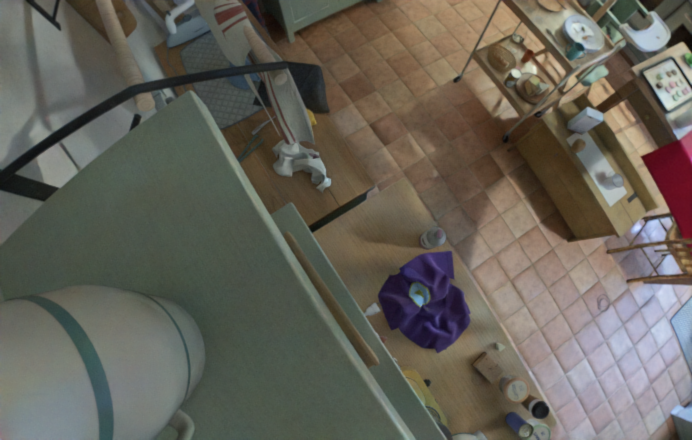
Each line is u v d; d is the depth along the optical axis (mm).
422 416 430
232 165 157
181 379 111
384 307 891
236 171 157
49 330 67
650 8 1676
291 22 1764
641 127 1903
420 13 1986
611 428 1697
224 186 156
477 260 1812
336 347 148
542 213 1839
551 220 1834
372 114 1902
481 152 1877
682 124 1091
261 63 278
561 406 1719
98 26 544
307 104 980
